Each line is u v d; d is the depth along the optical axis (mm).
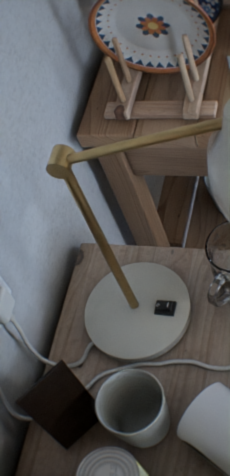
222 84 1050
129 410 917
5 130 896
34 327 998
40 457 921
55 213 1050
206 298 993
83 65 1122
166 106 1039
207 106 1018
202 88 1026
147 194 1245
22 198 949
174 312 966
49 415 844
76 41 1091
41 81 984
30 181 969
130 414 916
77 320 1028
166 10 964
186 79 973
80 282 1064
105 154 702
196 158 1097
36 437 939
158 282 999
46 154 1012
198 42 1004
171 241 1393
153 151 1106
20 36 918
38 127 984
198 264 1028
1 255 901
